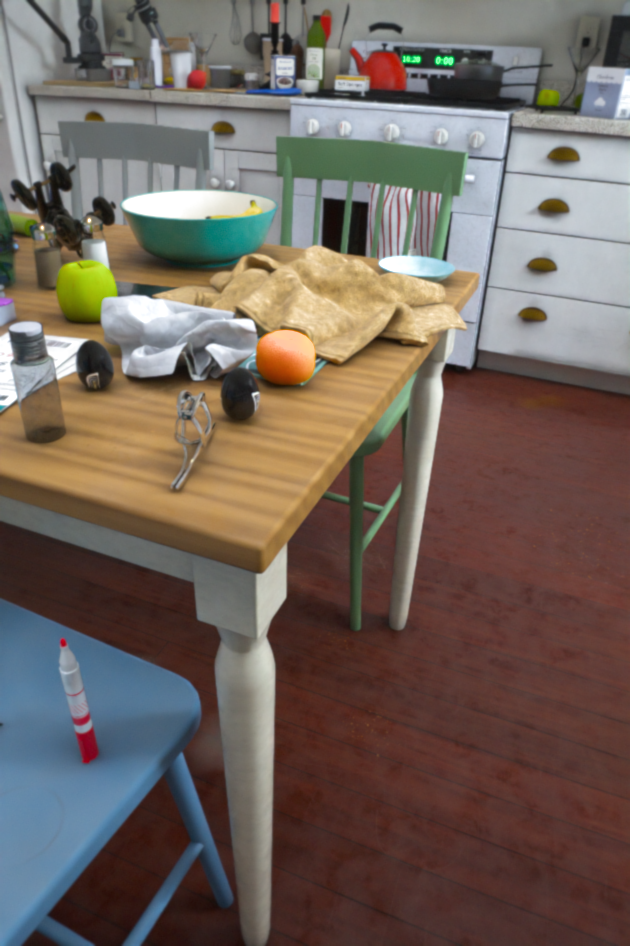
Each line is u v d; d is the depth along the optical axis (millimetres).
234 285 855
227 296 850
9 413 631
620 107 2074
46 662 765
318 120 2353
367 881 1007
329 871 1017
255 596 549
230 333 702
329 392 693
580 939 945
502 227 2371
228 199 1181
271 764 714
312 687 1317
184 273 1041
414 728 1244
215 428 619
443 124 2211
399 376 742
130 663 769
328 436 614
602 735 1243
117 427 615
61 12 2841
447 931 950
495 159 2233
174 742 687
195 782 1136
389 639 1433
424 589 1572
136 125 1548
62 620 1445
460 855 1045
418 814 1101
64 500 531
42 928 766
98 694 730
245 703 633
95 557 1627
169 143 1534
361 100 2408
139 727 697
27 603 1484
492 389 2538
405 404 1388
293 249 1191
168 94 2547
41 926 767
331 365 753
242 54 2967
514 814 1106
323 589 1560
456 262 2404
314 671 1352
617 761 1196
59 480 537
